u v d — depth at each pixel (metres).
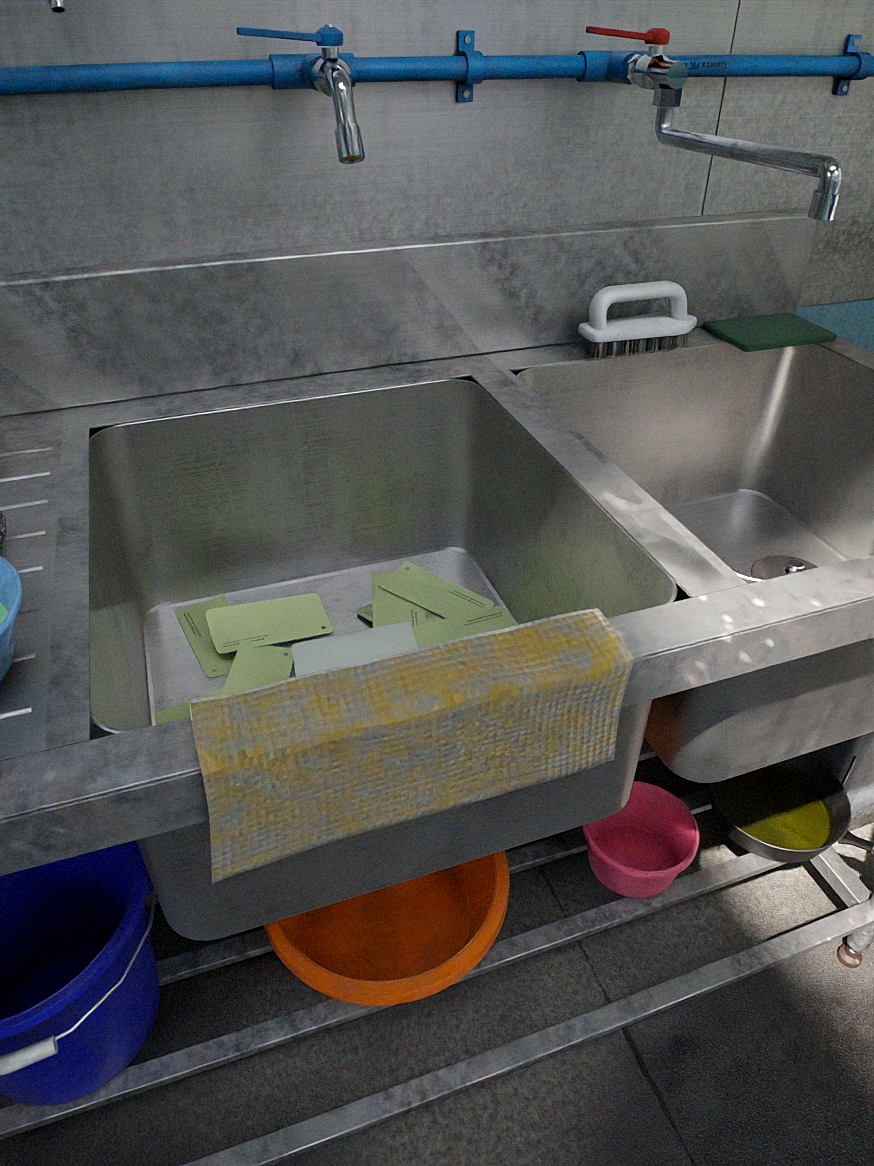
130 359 0.861
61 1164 1.011
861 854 1.396
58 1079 0.882
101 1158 1.017
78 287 0.803
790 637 0.599
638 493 0.727
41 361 0.830
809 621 0.595
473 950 0.985
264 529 0.977
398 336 0.951
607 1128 1.052
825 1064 1.116
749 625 0.575
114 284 0.813
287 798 0.498
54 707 0.504
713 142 0.736
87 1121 1.052
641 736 0.692
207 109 0.783
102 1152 1.023
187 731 0.489
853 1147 1.032
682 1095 1.085
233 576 1.000
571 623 0.562
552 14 0.838
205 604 0.992
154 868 0.586
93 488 0.764
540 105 0.888
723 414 1.125
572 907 1.314
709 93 0.945
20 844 0.452
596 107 0.910
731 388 1.103
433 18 0.804
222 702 0.499
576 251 0.966
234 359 0.900
